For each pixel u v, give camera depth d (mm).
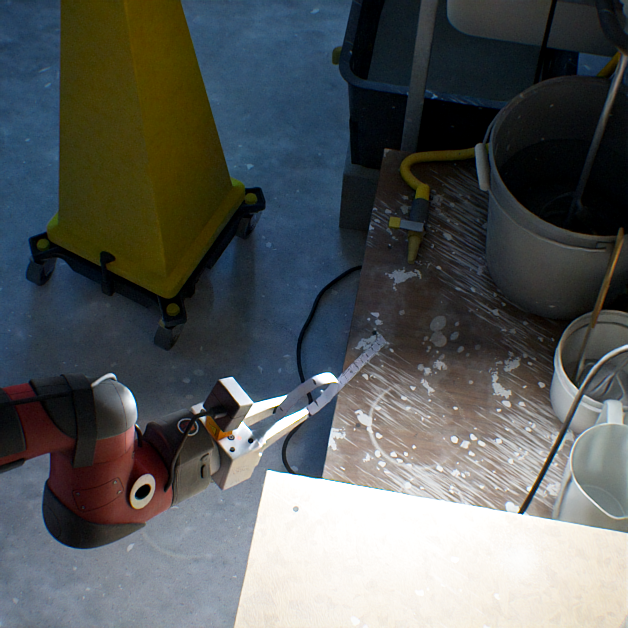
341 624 1729
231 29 3292
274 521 1797
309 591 1750
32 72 3206
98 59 2339
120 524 1406
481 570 1771
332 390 1620
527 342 2351
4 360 2813
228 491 2679
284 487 1823
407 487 2207
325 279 2936
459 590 1756
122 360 2821
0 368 2803
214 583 2582
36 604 2552
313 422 2761
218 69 3227
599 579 1769
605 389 2281
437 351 2337
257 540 1783
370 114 2666
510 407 2286
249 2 3338
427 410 2279
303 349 2846
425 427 2262
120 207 2640
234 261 2953
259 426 2753
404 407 2280
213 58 3244
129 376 2802
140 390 2787
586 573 1773
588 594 1758
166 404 2772
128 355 2827
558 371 2187
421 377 2310
